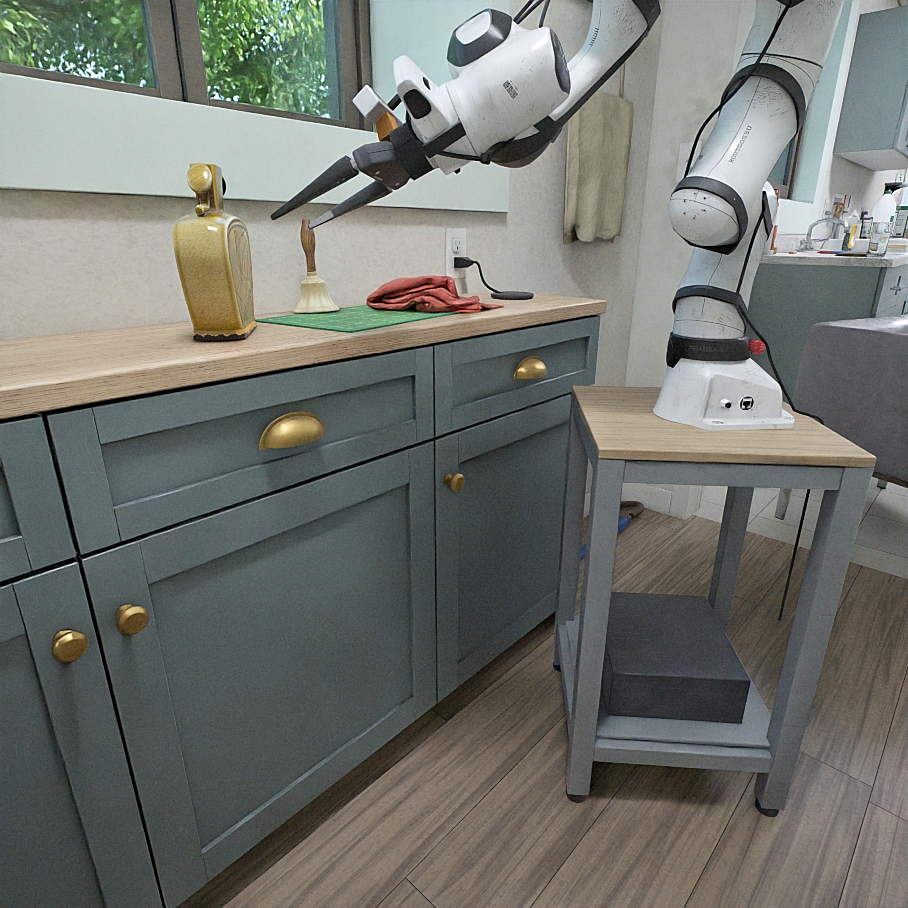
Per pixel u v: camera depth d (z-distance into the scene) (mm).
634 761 1073
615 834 1059
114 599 687
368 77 1611
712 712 1099
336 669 998
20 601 615
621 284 2062
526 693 1384
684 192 849
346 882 978
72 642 633
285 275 1112
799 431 956
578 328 1297
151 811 789
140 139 868
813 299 2659
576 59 797
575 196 1621
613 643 1164
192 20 1281
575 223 1658
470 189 1388
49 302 849
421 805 1111
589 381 1387
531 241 1635
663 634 1191
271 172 1025
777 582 1833
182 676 785
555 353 1267
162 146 891
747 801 1122
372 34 1579
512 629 1393
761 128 827
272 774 946
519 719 1310
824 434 942
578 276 1850
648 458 874
